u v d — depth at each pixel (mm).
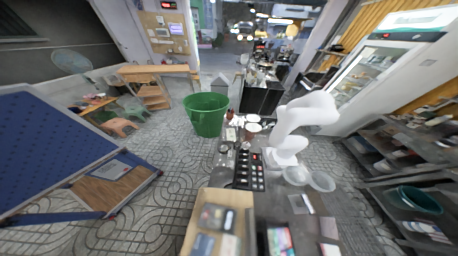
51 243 898
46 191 560
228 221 348
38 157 492
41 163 507
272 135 487
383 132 1493
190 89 3375
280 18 2864
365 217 1145
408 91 1223
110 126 1626
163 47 3380
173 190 1240
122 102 2546
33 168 494
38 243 894
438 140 998
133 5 2563
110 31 2457
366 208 1207
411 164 1201
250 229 344
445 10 834
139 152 1590
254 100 2072
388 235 1047
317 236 442
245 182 499
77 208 1075
